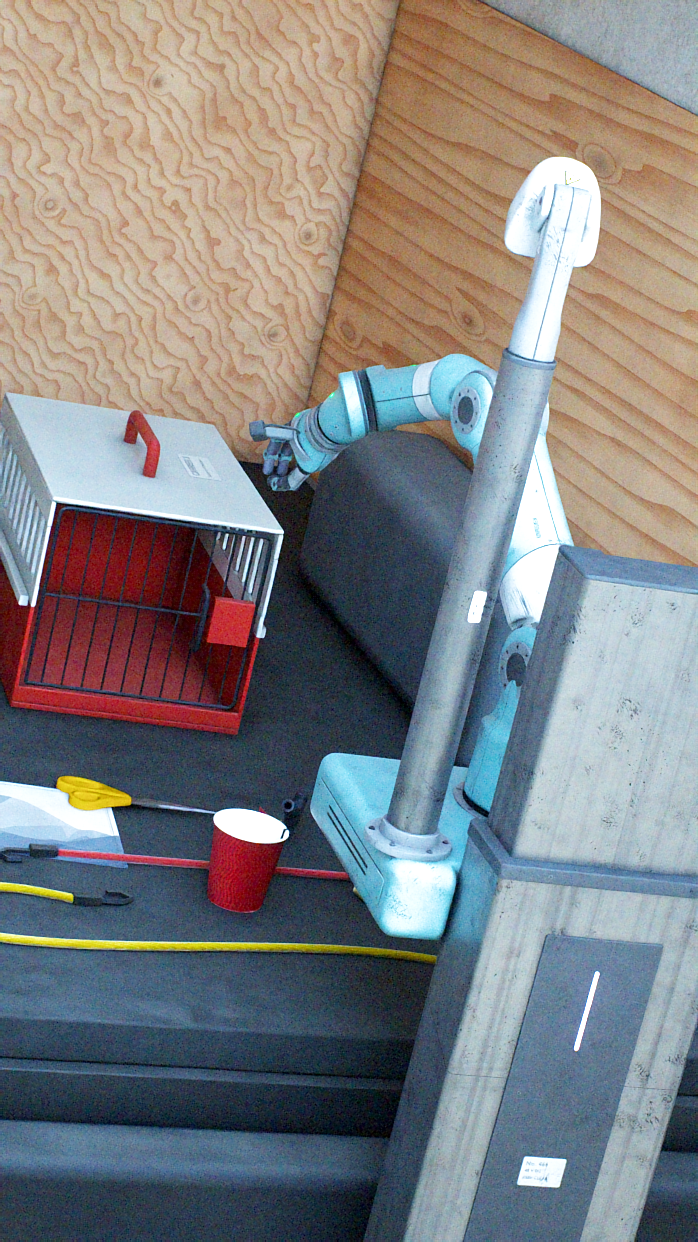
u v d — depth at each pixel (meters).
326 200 5.112
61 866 3.420
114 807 3.622
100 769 3.728
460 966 2.903
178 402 5.164
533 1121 2.944
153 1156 3.040
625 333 4.068
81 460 3.957
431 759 2.916
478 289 4.565
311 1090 3.161
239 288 5.122
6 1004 3.062
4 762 3.677
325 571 4.510
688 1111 3.326
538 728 2.824
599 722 2.820
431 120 4.822
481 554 2.851
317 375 5.196
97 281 5.039
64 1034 3.068
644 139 4.078
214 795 3.733
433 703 2.901
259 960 3.303
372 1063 3.197
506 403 2.809
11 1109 3.057
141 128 4.966
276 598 4.548
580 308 4.213
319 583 4.528
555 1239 3.002
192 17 4.923
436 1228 2.962
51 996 3.102
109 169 4.975
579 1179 2.983
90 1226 3.019
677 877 2.900
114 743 3.823
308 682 4.217
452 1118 2.920
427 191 4.805
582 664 2.793
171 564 4.344
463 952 2.900
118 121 4.949
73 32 4.872
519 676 3.049
